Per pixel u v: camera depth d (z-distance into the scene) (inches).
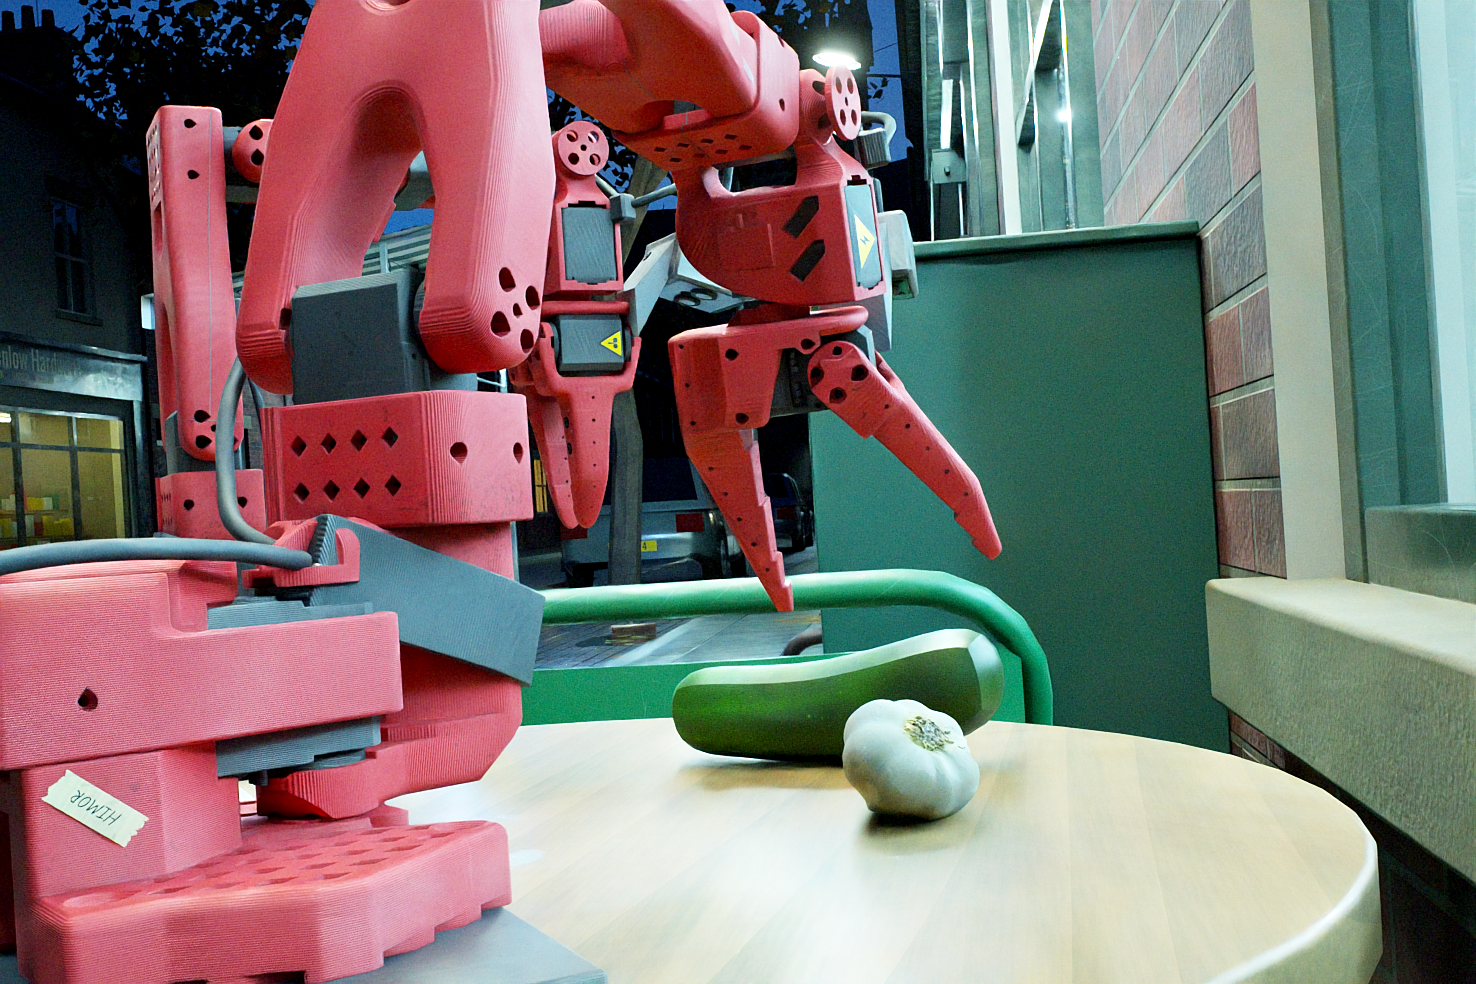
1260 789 22.39
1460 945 32.26
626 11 16.16
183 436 24.76
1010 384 57.57
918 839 20.53
